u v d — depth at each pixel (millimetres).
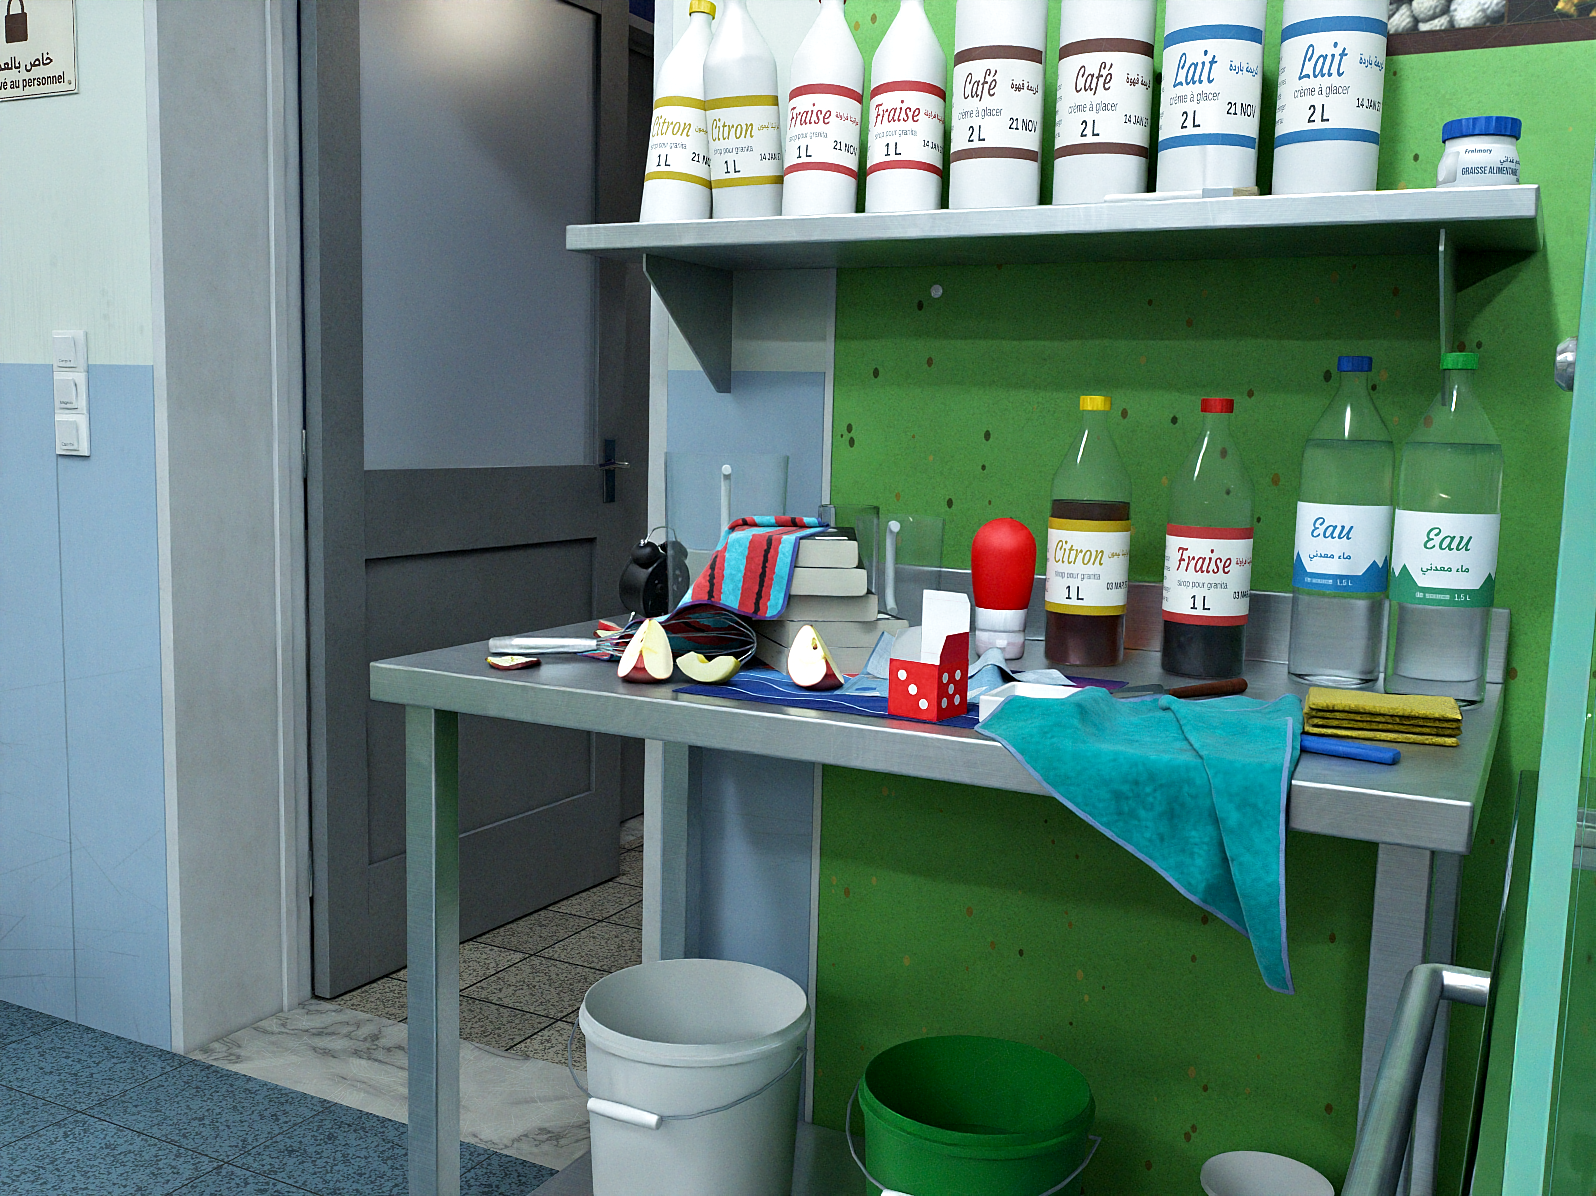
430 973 1567
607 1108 1628
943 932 1925
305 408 2859
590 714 1410
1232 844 1122
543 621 3365
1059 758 1197
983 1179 1483
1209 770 1140
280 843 2780
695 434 2022
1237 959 1755
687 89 1808
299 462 2750
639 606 1840
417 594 3005
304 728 2814
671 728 1370
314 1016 2802
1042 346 1790
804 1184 1842
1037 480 1809
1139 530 1758
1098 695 1286
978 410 1834
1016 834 1866
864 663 1531
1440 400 1596
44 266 2584
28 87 2552
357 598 2844
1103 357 1757
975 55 1629
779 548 1497
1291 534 1680
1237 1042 1764
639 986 1853
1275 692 1490
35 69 2540
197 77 2483
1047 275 1778
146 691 2571
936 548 1877
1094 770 1182
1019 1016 1888
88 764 2659
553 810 3432
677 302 1850
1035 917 1865
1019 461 1817
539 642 1571
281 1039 2697
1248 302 1676
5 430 2673
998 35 1617
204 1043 2659
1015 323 1802
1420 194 1346
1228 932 1756
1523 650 1583
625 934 3286
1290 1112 1744
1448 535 1385
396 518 2918
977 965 1908
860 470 1914
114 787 2633
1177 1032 1796
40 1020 2752
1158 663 1654
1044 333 1787
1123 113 1585
